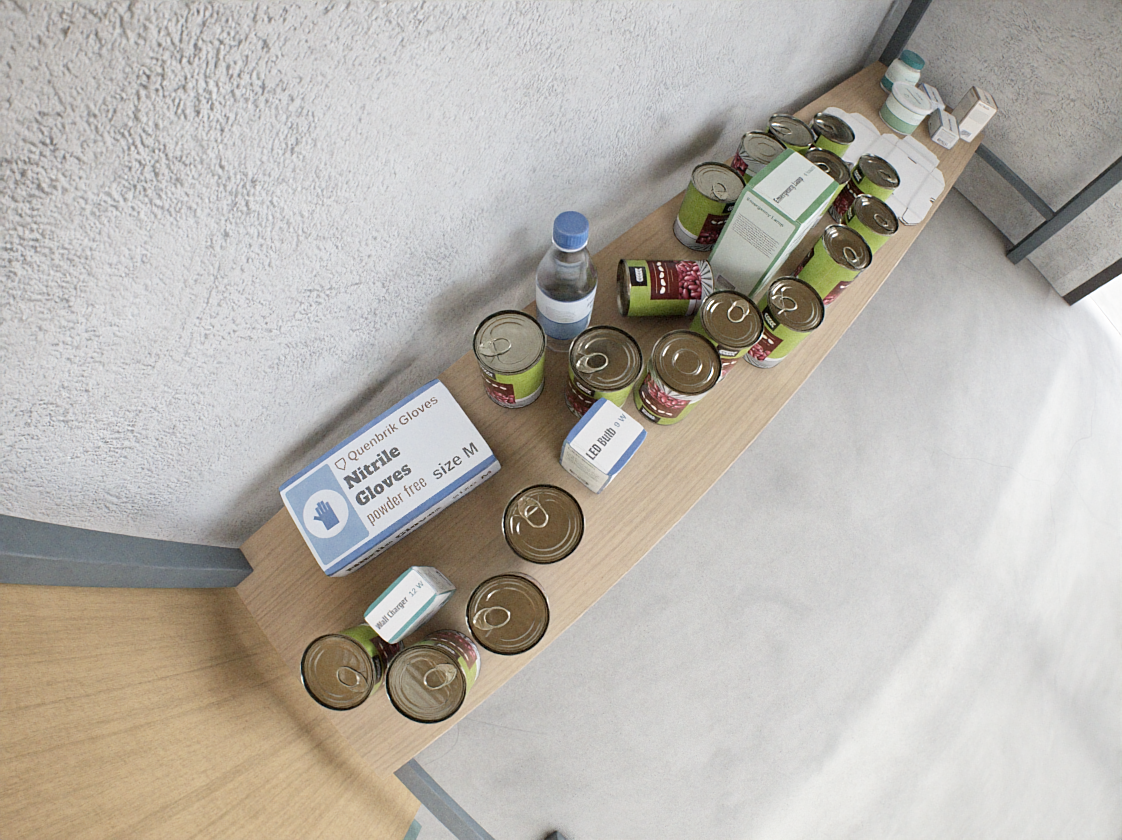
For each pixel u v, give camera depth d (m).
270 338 0.388
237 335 0.355
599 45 0.382
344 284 0.410
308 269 0.364
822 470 0.761
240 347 0.367
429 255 0.469
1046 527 0.712
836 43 0.737
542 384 0.574
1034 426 0.783
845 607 0.686
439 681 0.392
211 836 0.261
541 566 0.526
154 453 0.366
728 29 0.485
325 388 0.508
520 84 0.364
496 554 0.530
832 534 0.726
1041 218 0.837
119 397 0.297
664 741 0.629
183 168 0.223
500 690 0.657
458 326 0.627
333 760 0.488
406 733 0.464
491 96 0.354
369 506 0.486
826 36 0.681
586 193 0.590
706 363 0.487
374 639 0.435
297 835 0.337
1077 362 0.837
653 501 0.548
